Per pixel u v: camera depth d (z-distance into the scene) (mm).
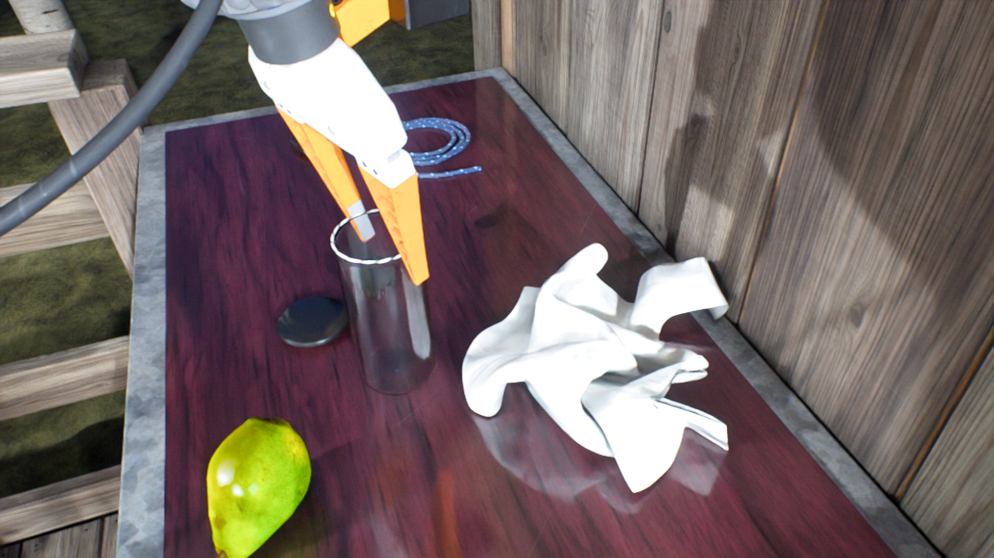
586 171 856
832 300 523
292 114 475
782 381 597
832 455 540
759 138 558
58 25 2649
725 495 512
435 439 555
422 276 515
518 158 877
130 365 630
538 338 558
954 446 451
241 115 988
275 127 953
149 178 867
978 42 375
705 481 521
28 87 852
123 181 978
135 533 505
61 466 1609
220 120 978
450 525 499
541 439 552
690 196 673
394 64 3236
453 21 3620
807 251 536
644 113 719
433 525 499
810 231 528
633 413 497
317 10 380
